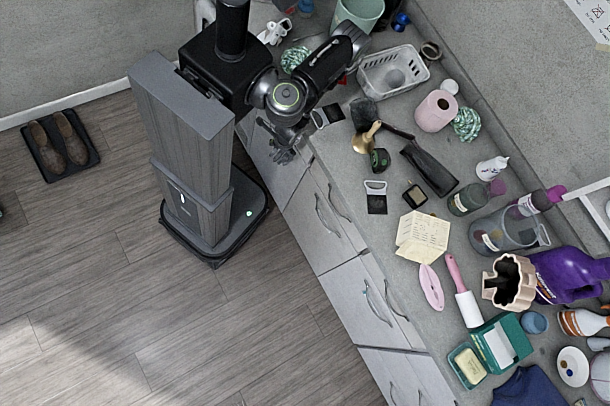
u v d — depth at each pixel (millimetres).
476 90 1409
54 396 1672
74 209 1926
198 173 1041
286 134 1161
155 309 1864
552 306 1272
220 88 856
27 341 1714
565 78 1130
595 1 980
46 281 1803
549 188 1201
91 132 2061
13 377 1662
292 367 1910
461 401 1127
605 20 979
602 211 944
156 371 1784
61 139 2013
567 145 1211
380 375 1754
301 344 1952
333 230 1458
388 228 1237
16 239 1831
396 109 1384
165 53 2104
